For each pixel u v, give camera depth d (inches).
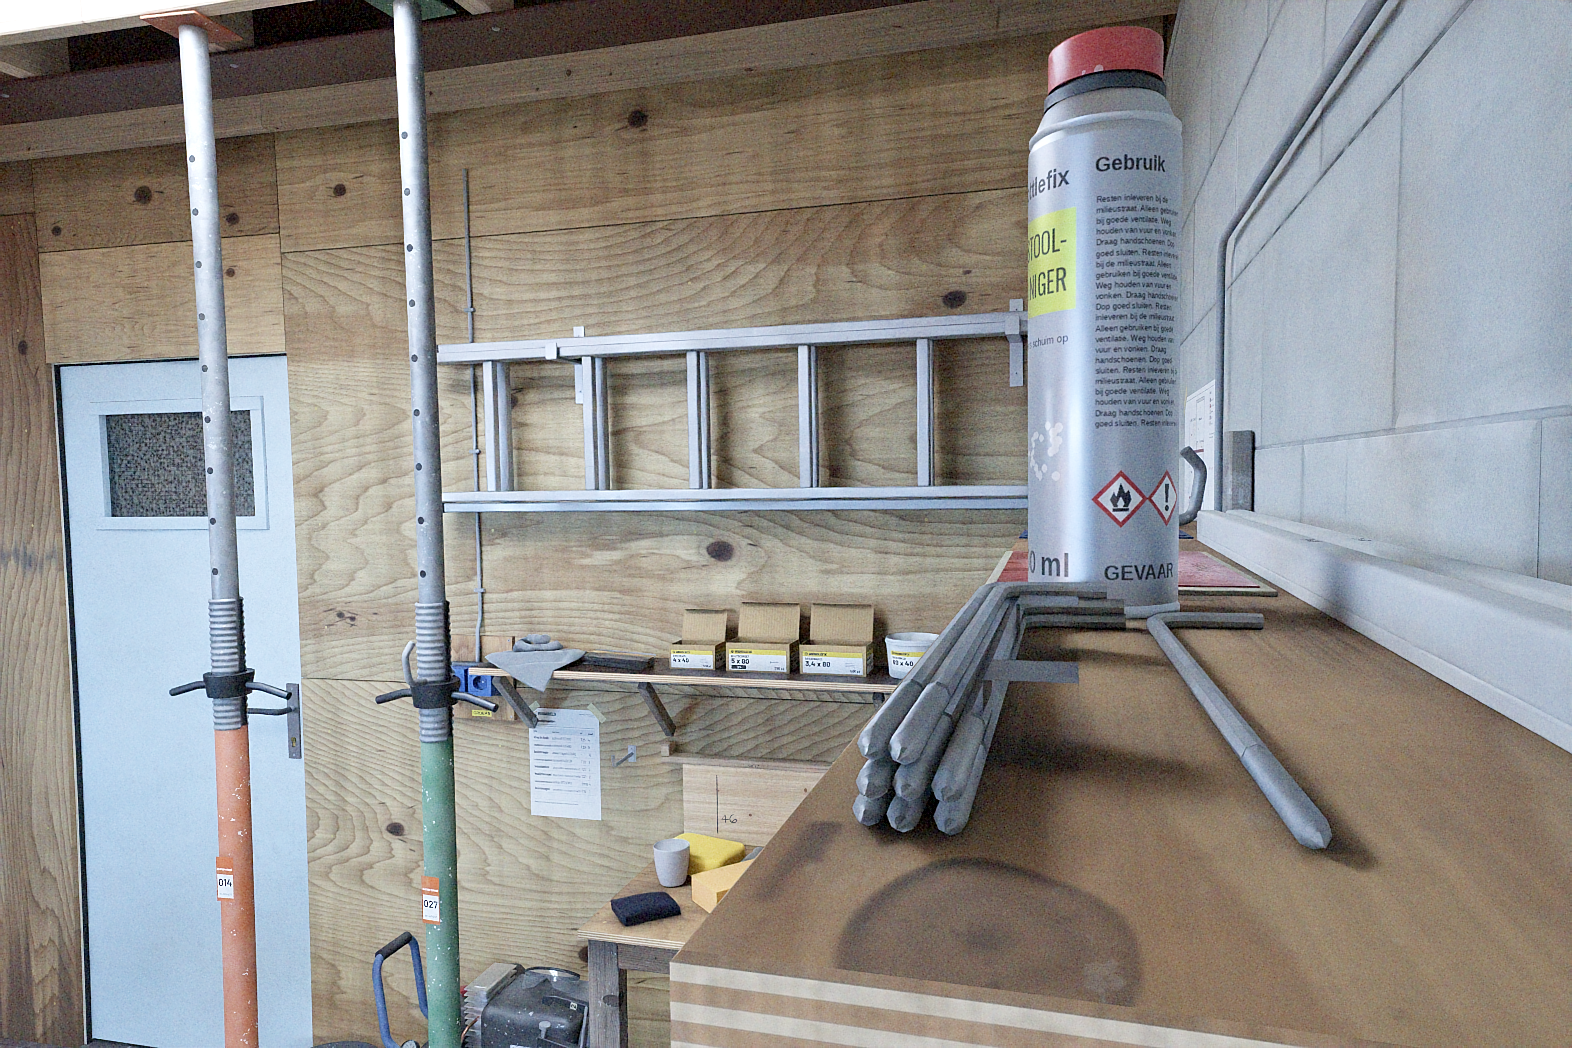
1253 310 41.96
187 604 122.77
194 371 120.46
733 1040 5.18
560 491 100.51
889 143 95.11
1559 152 15.73
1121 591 16.70
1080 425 16.75
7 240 125.07
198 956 125.29
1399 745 8.96
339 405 113.62
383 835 115.32
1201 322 59.30
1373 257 25.19
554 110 104.32
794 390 99.02
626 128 102.27
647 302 102.74
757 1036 5.14
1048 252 17.02
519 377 107.25
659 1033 107.13
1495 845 6.62
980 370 93.99
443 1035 76.57
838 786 7.96
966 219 93.56
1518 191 17.12
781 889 6.01
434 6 73.69
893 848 6.64
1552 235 15.91
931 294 94.83
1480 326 18.61
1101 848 6.60
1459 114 19.77
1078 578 16.90
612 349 98.03
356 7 83.15
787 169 97.94
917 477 96.18
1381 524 24.45
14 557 127.85
